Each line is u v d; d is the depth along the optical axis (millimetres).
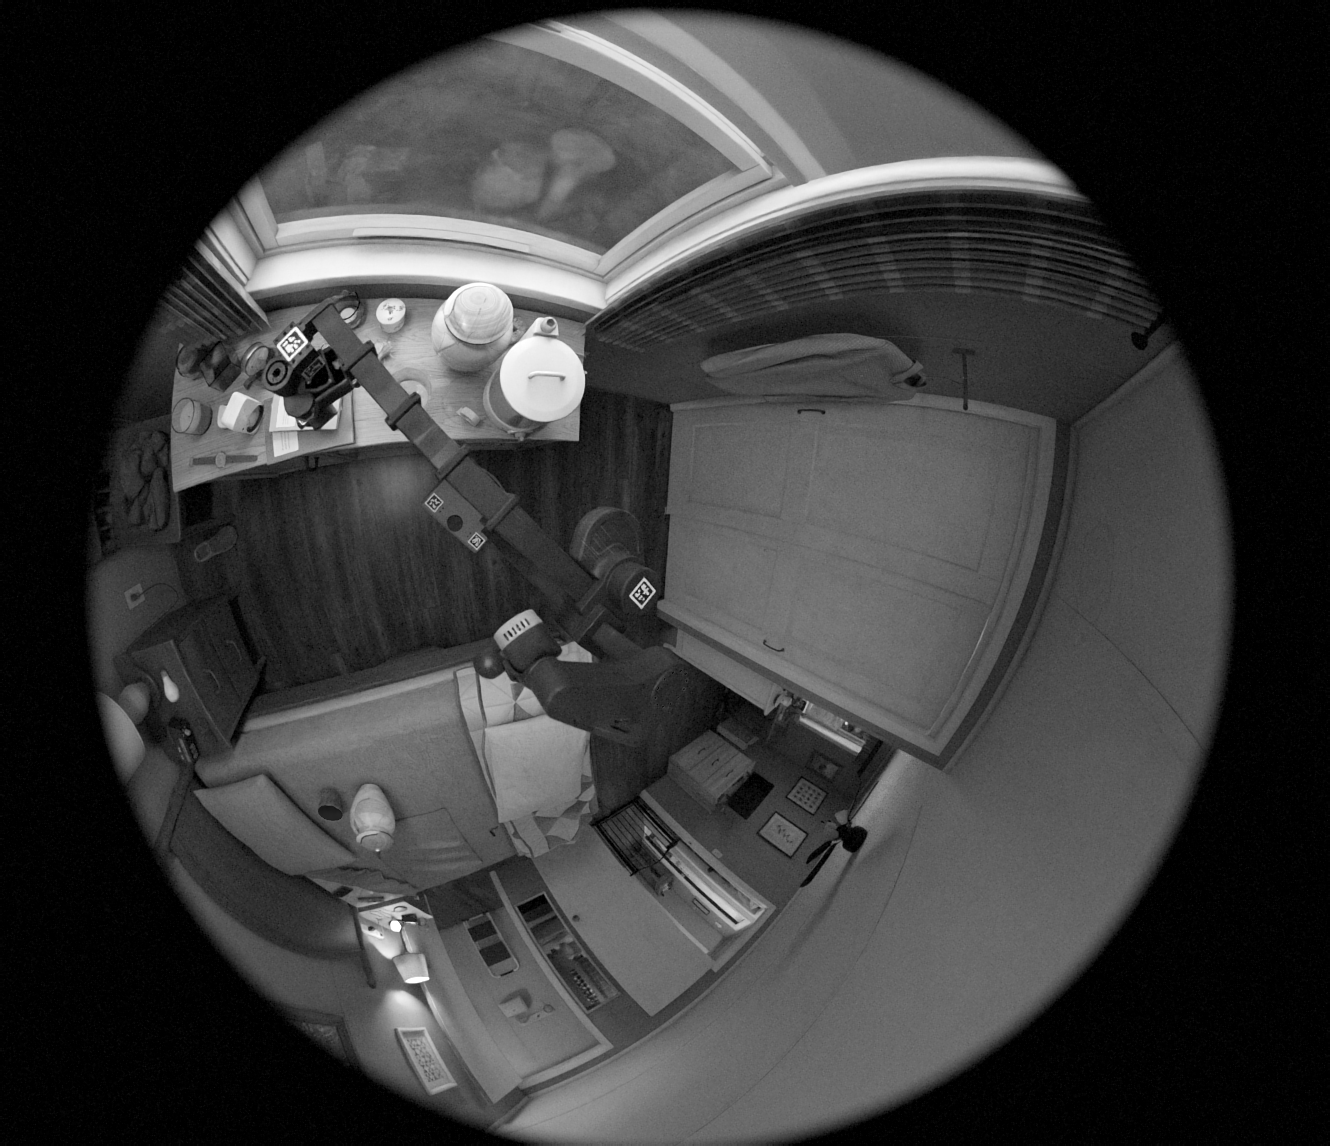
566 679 274
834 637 1402
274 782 407
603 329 660
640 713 353
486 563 1430
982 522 770
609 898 1921
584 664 325
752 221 281
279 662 739
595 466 1674
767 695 1849
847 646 1352
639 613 501
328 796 552
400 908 803
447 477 303
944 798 789
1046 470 500
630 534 522
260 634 653
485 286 360
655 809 3054
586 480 1667
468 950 1545
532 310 621
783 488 1443
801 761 3587
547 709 257
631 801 3178
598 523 470
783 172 165
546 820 1347
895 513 1047
